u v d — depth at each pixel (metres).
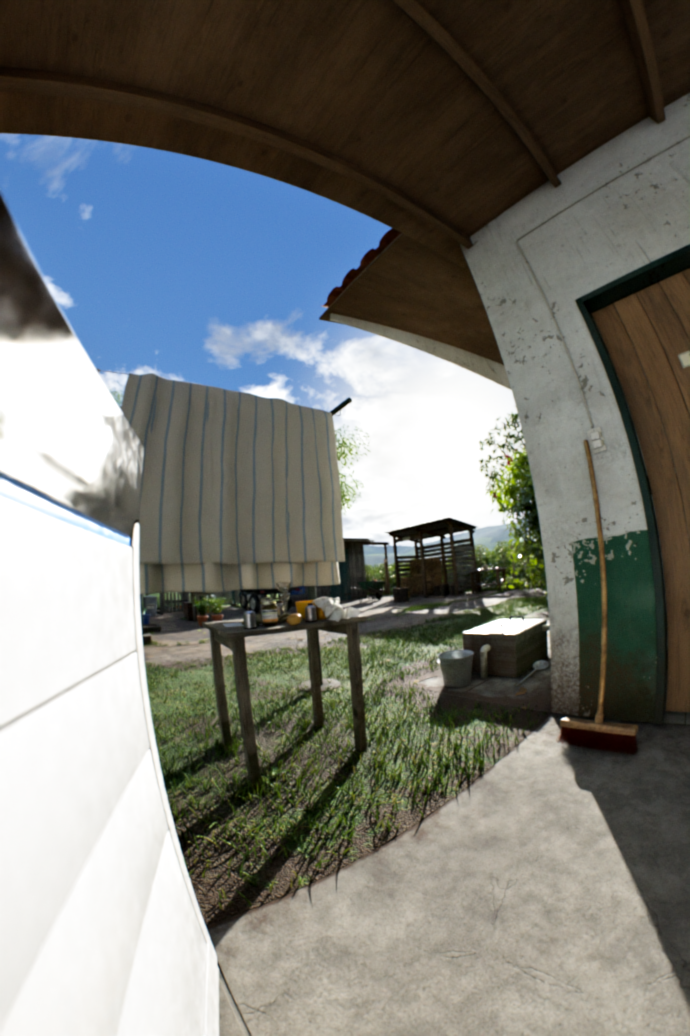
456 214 1.530
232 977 0.281
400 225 1.593
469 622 4.554
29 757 0.133
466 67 0.575
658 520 1.101
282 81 0.635
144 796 0.299
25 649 0.158
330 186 1.226
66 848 0.131
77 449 0.249
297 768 1.145
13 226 0.102
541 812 0.690
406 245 1.786
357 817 0.826
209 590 1.532
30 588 0.174
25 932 0.063
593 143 0.901
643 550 1.083
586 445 1.278
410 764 1.131
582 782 0.764
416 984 0.270
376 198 1.355
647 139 0.704
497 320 1.659
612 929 0.266
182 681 2.385
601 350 1.188
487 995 0.223
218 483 1.617
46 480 0.199
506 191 1.333
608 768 0.784
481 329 3.182
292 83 0.651
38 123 0.440
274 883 0.548
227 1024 0.188
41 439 0.188
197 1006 0.168
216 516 1.579
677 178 0.678
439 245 1.818
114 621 0.326
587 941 0.264
